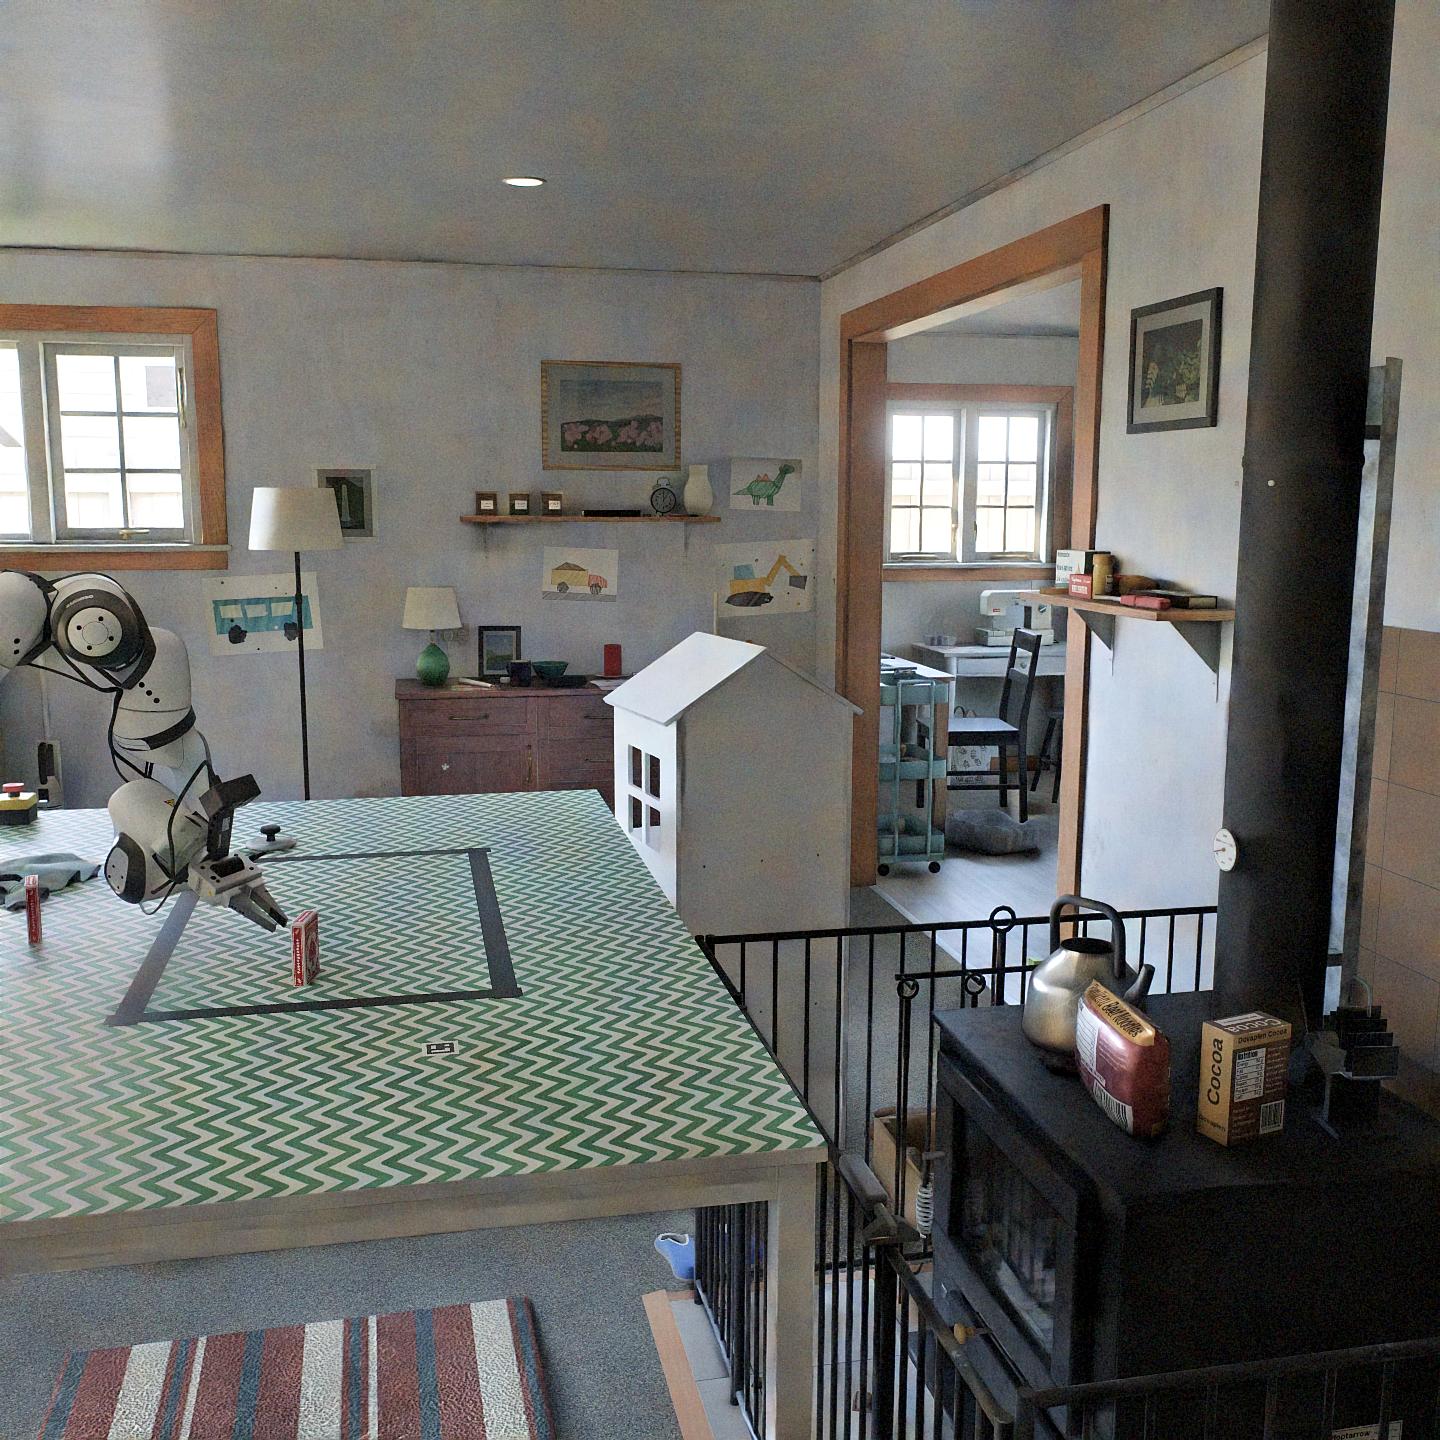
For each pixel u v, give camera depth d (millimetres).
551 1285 2798
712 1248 2591
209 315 5274
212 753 5529
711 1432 2340
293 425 5409
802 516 5871
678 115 3330
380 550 5544
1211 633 2983
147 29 2728
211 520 5383
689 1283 2807
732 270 5584
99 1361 2530
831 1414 1822
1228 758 2024
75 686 5389
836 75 3012
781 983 3274
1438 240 2321
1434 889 2318
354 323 5399
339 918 2307
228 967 2064
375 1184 1413
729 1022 1853
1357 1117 1889
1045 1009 2149
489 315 5496
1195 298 3003
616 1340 2616
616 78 3038
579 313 5565
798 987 3293
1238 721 1992
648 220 4586
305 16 2652
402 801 3198
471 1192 1428
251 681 5519
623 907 2374
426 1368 2520
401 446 5502
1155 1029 1838
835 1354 1808
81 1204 1371
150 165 3846
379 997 1941
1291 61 1838
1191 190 3039
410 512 5546
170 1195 1389
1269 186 1884
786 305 5726
